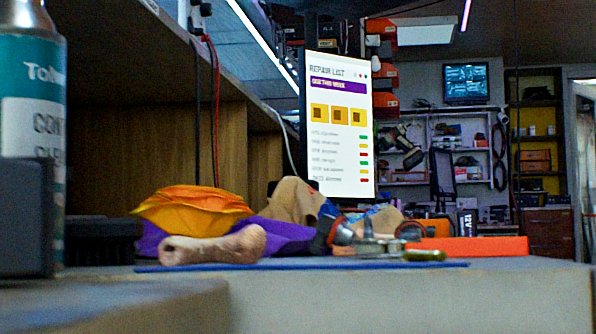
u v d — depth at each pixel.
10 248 0.293
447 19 5.626
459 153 6.941
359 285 0.385
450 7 5.436
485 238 0.565
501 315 0.375
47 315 0.184
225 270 0.426
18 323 0.167
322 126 1.933
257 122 1.866
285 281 0.390
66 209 1.579
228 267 0.428
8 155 0.443
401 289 0.382
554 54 6.941
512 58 7.053
